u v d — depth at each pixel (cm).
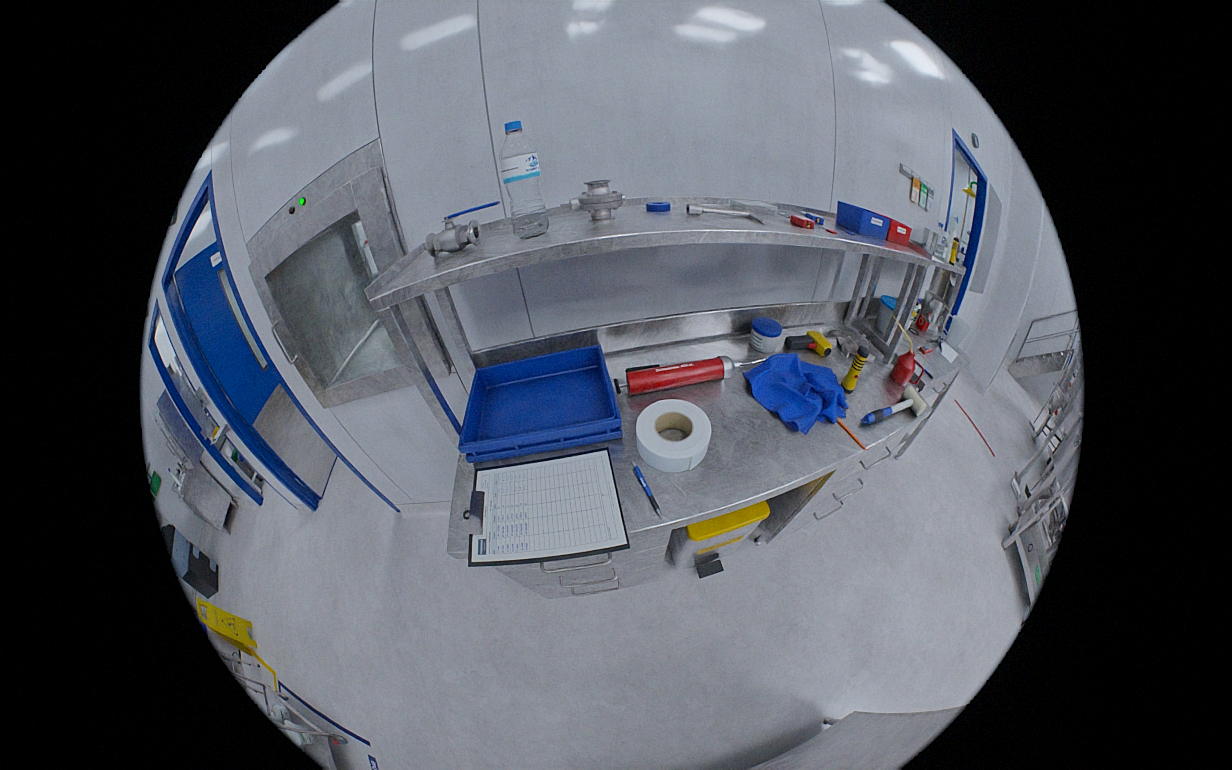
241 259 34.0
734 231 41.0
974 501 86.6
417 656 82.3
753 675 75.0
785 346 86.0
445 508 145.0
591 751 55.5
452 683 75.4
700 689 75.3
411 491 131.0
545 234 44.4
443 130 43.3
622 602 110.0
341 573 107.1
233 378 71.8
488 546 48.2
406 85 30.5
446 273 37.6
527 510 53.9
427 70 29.7
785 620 90.7
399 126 38.1
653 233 39.9
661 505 53.3
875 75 27.3
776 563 112.4
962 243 188.9
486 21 23.9
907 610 67.2
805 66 35.0
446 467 121.7
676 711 68.8
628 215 50.9
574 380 80.8
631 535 50.9
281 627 57.2
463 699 69.9
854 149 53.4
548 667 87.6
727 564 117.2
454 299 74.3
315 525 128.2
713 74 42.0
